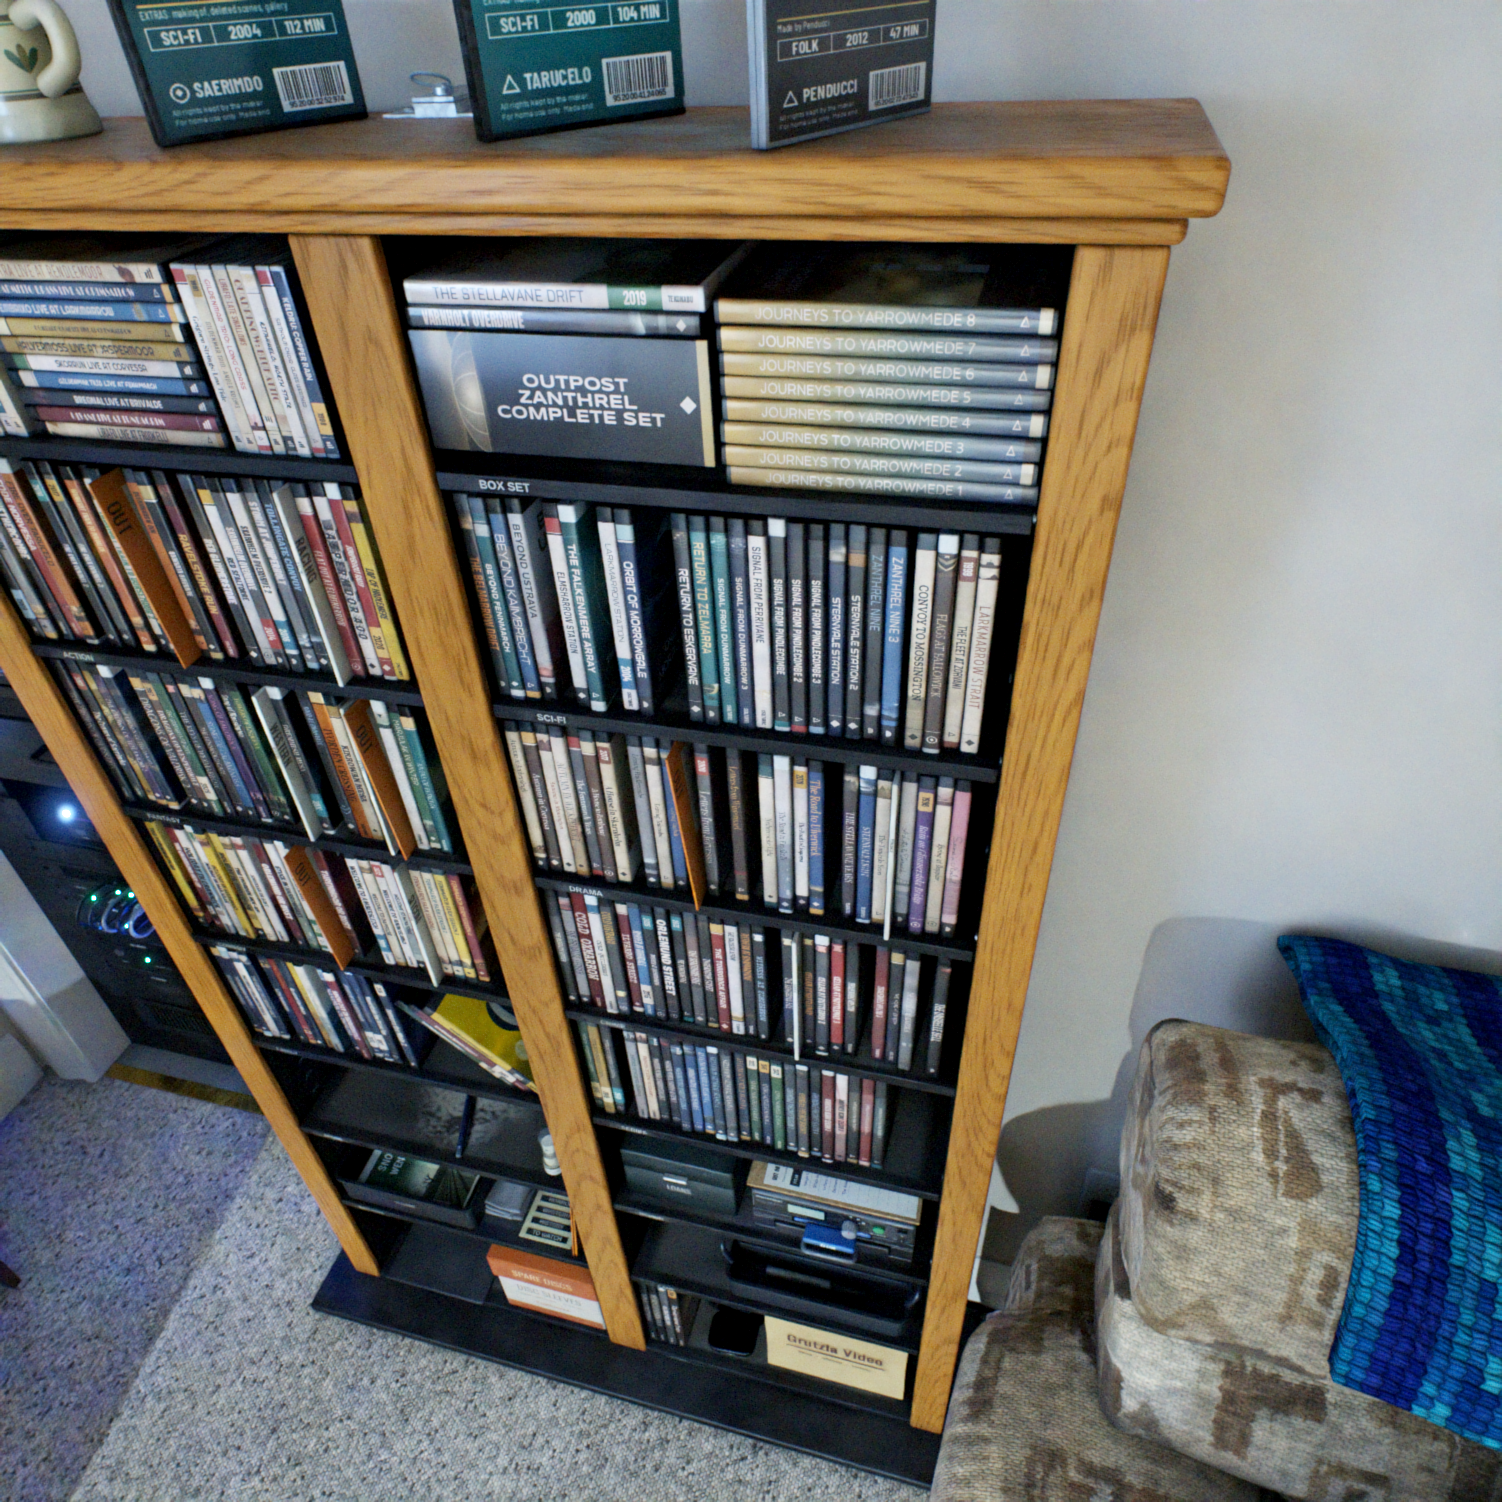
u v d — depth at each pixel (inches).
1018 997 33.29
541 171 20.91
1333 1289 29.20
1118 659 34.22
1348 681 32.58
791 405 23.86
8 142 26.10
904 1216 45.52
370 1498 56.09
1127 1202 34.60
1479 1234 27.78
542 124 23.15
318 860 40.11
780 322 22.82
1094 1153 51.12
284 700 34.92
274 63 25.24
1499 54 22.75
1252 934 39.91
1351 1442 32.24
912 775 29.70
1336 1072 31.95
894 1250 46.75
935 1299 47.23
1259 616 32.04
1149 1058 34.49
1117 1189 52.07
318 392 26.96
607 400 24.79
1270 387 28.02
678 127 23.29
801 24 19.65
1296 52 23.63
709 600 27.68
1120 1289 35.03
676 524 26.59
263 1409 59.78
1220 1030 34.30
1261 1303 30.02
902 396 23.11
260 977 46.95
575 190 20.96
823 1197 46.37
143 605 33.86
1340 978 35.50
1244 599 31.84
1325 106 24.09
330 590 31.13
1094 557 23.56
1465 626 30.57
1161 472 30.16
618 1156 50.44
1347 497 29.23
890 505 24.29
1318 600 31.25
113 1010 77.86
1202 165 17.97
